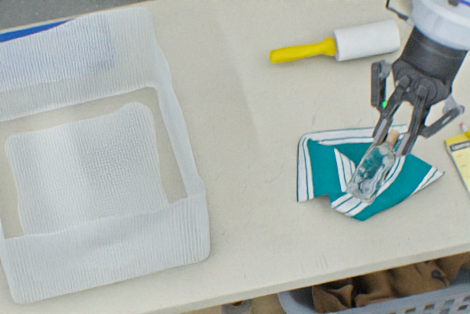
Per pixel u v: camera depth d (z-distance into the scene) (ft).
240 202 7.103
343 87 7.454
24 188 7.214
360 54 7.464
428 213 7.010
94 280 6.906
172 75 7.557
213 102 7.447
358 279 8.902
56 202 7.162
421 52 5.634
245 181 7.169
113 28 7.107
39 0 11.546
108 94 7.512
